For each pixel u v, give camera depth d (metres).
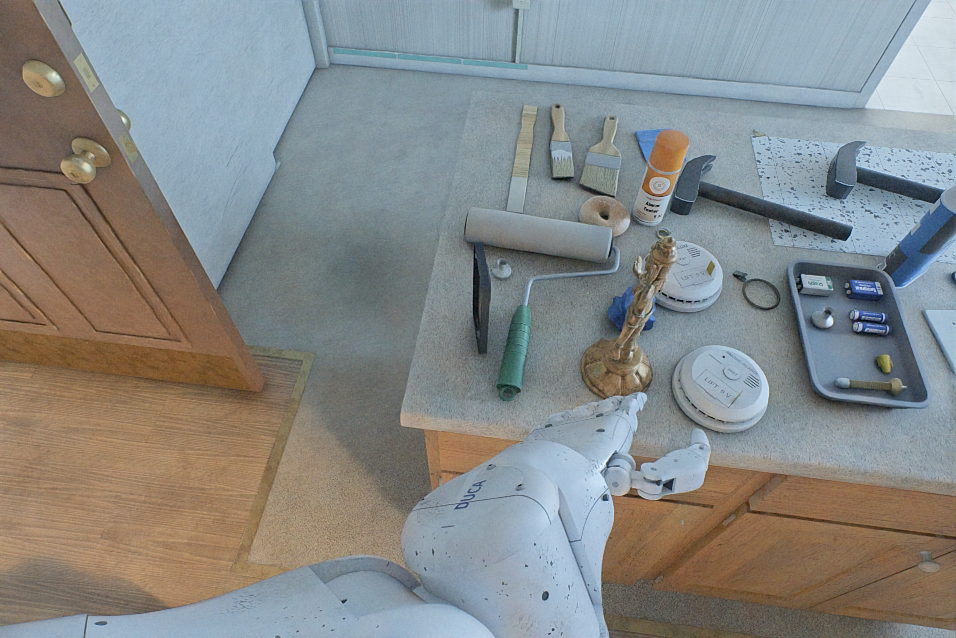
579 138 1.149
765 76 2.666
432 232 2.250
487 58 2.768
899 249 0.908
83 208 1.232
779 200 1.056
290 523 1.621
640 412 0.814
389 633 0.213
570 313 0.909
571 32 2.618
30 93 1.006
